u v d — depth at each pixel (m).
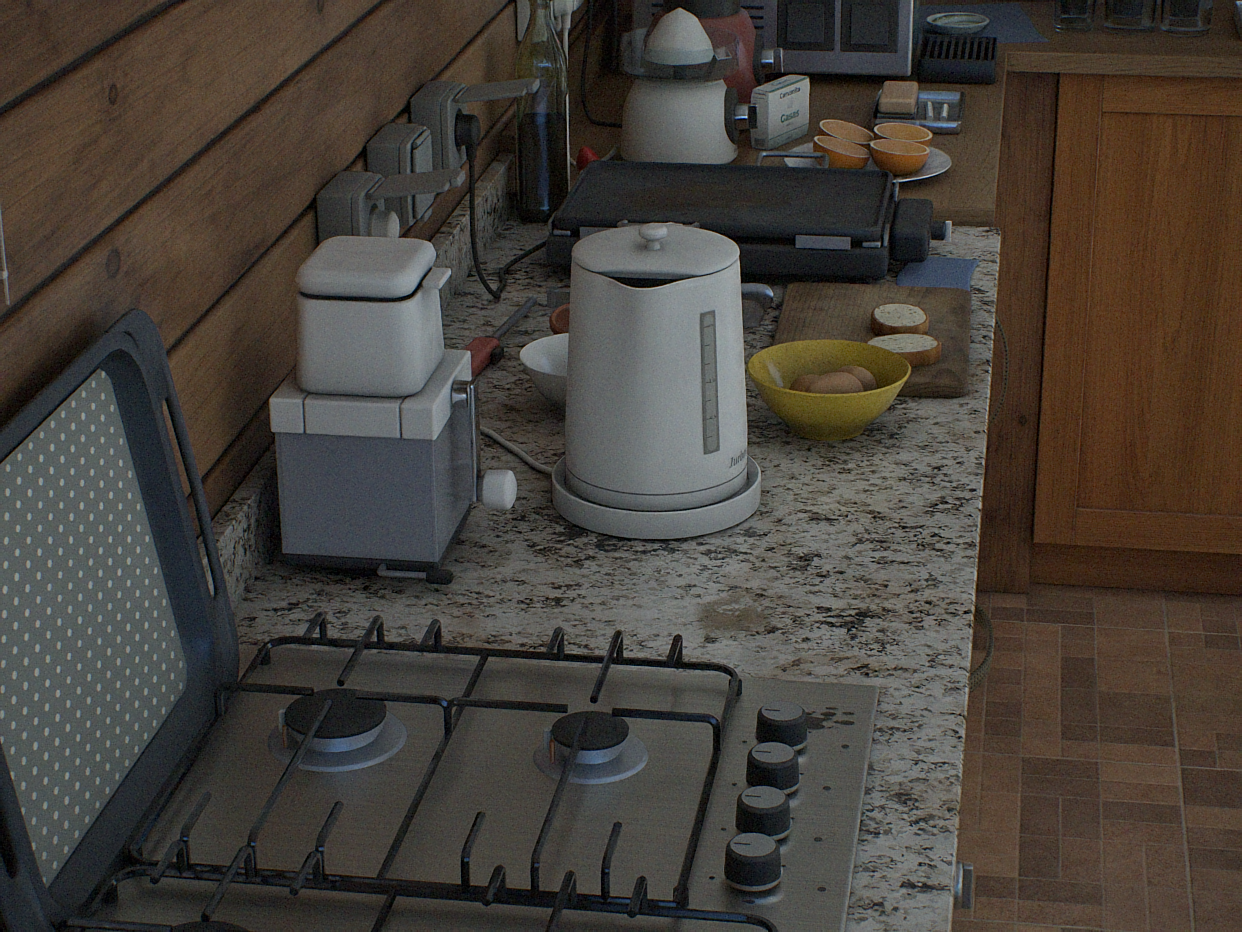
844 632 1.982
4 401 1.598
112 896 1.605
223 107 2.005
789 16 3.541
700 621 2.003
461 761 1.777
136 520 1.775
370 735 1.785
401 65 2.570
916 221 2.827
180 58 1.897
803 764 1.769
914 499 2.230
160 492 1.798
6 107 1.593
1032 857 3.389
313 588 2.067
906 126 3.186
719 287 2.109
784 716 1.778
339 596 2.052
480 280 2.716
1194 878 3.336
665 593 2.052
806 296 2.706
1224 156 3.822
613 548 2.136
